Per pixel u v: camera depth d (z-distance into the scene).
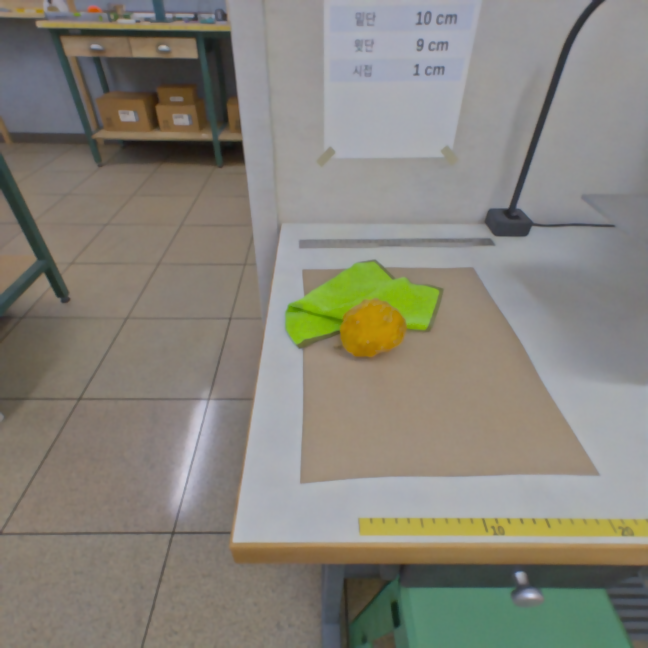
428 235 0.691
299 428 0.385
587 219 0.736
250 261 2.074
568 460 0.360
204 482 1.144
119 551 1.003
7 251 2.125
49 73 3.237
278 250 0.647
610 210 0.419
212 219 2.447
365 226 0.716
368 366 0.446
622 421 0.395
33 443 1.237
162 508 1.086
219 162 3.120
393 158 0.664
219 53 3.069
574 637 0.515
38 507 1.086
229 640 0.869
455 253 0.645
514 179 0.688
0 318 1.699
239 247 2.186
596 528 0.316
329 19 0.546
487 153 0.660
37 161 3.211
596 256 0.641
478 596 0.547
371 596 0.934
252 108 0.605
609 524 0.318
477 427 0.385
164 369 1.481
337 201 0.711
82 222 2.396
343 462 0.356
